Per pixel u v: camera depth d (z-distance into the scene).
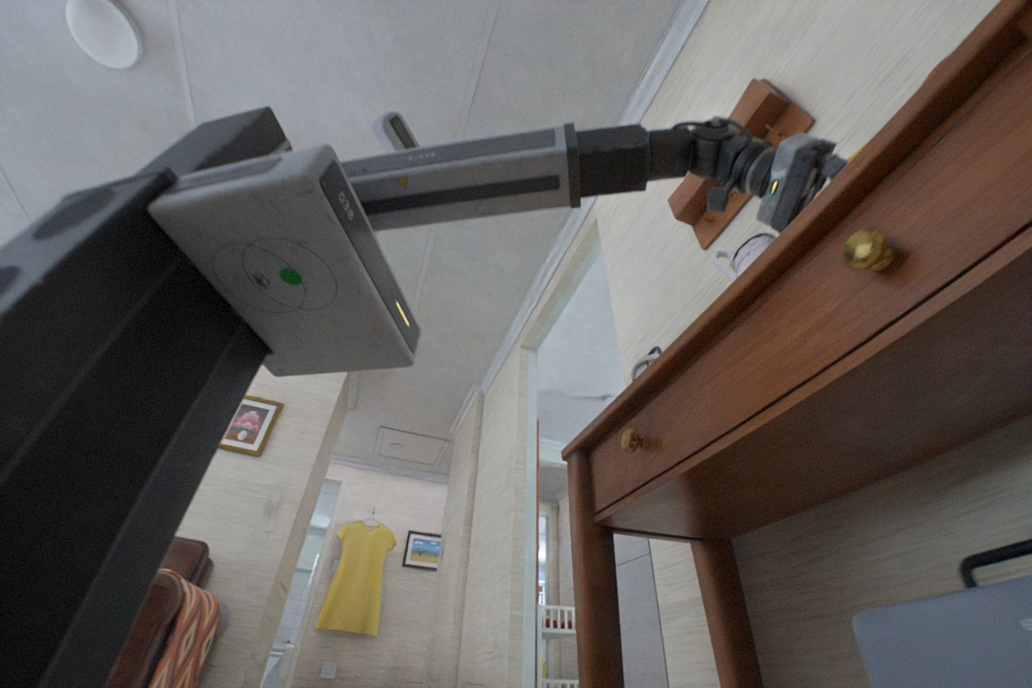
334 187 0.480
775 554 0.644
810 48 0.826
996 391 0.333
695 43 1.338
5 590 0.301
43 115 1.690
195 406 0.518
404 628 3.693
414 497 4.476
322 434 2.610
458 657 2.133
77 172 1.919
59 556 0.346
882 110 0.639
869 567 0.506
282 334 0.630
